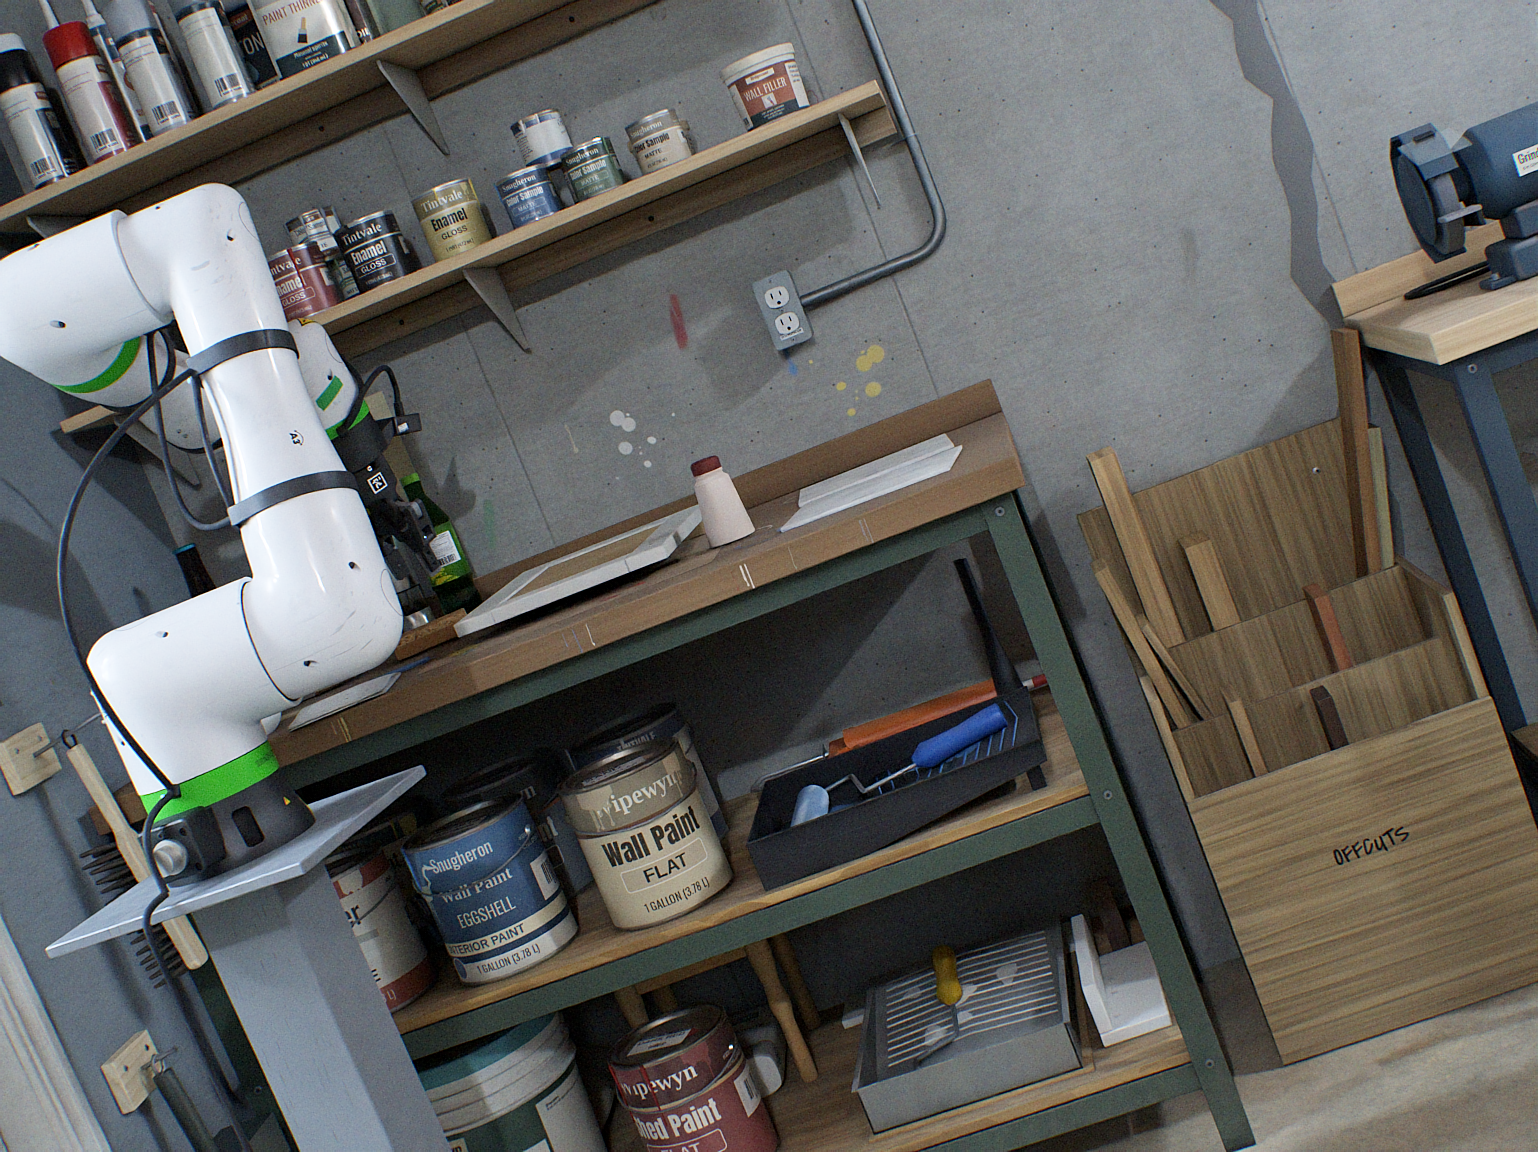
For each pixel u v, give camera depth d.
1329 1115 2.337
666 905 2.400
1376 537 2.644
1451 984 2.458
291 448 1.866
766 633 2.873
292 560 1.838
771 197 2.761
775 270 2.778
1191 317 2.734
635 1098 2.468
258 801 1.869
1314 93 2.664
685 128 2.664
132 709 1.835
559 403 2.842
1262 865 2.454
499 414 2.854
